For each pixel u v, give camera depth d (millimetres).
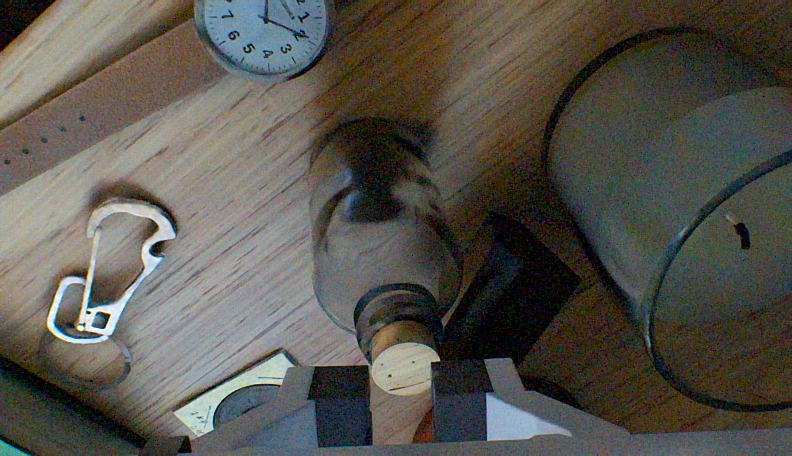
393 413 308
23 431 259
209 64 220
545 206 266
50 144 230
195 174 244
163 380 285
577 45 237
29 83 222
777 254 221
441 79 237
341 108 238
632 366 311
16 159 231
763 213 213
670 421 330
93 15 215
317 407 120
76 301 262
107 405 287
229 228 255
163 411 292
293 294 272
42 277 256
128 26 218
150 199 246
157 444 87
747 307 227
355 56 230
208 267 262
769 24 241
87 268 256
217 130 237
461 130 247
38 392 275
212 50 214
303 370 132
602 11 233
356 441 122
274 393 291
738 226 206
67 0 213
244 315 274
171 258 258
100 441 283
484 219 266
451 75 237
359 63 232
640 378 315
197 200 248
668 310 224
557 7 230
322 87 234
